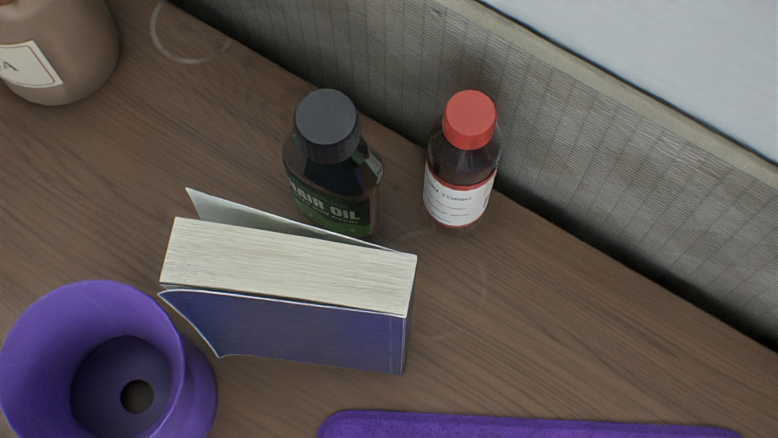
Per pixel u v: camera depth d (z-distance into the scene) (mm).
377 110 733
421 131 721
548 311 670
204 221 501
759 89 462
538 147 634
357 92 725
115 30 707
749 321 687
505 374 659
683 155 539
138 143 702
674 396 655
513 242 682
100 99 710
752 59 446
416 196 691
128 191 693
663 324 667
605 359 661
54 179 695
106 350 650
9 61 639
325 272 494
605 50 507
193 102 709
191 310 541
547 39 529
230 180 694
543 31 524
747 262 609
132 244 683
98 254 681
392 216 687
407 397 656
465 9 531
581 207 678
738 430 649
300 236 499
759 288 632
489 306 671
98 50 678
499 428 648
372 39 632
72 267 679
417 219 687
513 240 683
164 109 708
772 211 538
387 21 598
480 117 533
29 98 699
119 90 712
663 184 582
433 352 663
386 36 617
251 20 718
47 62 646
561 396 655
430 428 648
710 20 439
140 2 730
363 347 582
